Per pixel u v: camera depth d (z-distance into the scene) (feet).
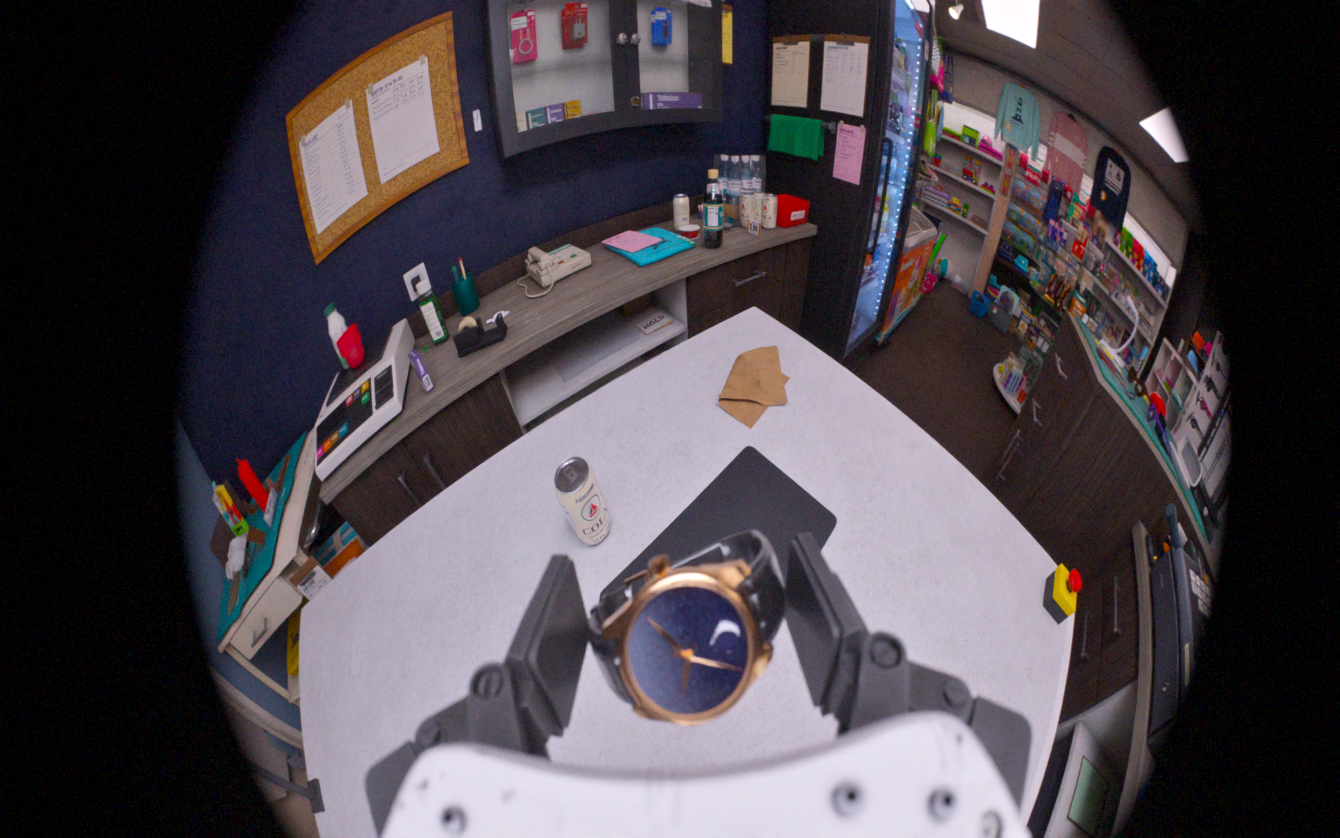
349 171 1.187
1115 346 4.335
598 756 0.944
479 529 1.578
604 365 3.178
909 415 5.976
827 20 2.576
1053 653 0.842
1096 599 1.076
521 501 1.720
